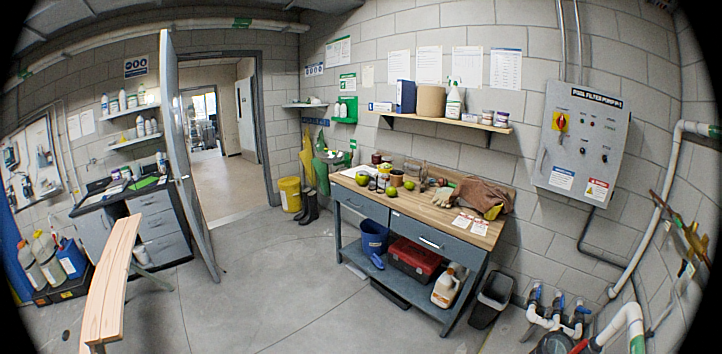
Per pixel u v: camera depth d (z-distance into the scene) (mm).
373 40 1625
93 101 931
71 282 586
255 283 1585
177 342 862
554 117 727
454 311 1019
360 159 2127
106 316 319
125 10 807
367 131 1961
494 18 905
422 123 1519
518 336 901
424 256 1468
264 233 2291
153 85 1426
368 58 1722
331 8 1648
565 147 716
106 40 766
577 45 597
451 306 1197
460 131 1315
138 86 1301
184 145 1757
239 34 1908
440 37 1211
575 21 544
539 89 861
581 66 595
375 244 1665
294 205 2735
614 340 309
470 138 1274
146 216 1281
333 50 2015
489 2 881
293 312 1358
